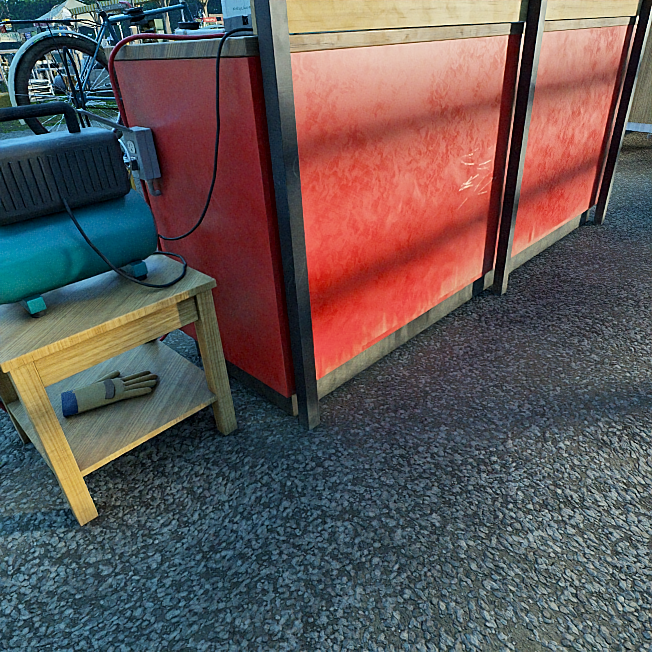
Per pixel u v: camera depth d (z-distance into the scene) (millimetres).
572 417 1293
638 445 1196
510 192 1713
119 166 999
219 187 1121
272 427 1320
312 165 1084
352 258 1284
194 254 1336
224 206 1137
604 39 1943
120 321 975
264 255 1100
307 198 1105
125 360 1397
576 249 2246
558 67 1747
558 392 1383
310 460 1210
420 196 1409
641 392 1365
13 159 868
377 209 1291
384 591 916
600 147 2297
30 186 897
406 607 888
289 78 902
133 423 1161
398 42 1145
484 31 1366
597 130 2202
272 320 1184
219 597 923
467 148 1501
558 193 2120
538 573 930
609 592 893
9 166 867
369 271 1354
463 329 1699
